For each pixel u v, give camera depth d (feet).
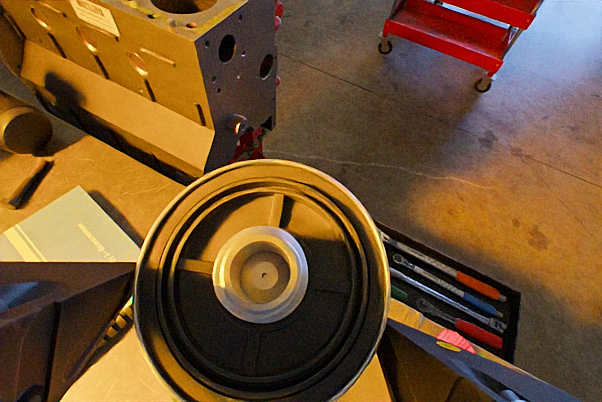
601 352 4.072
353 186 5.127
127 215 1.556
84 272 0.255
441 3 8.331
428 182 5.312
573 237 4.984
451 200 5.155
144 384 1.193
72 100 1.939
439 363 0.253
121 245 1.411
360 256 0.320
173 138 1.773
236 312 0.251
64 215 1.465
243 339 0.301
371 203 4.982
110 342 1.257
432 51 7.431
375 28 7.745
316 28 7.508
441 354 0.273
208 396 0.281
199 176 1.843
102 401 1.154
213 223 0.336
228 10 1.383
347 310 0.302
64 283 0.217
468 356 0.289
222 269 0.260
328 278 0.325
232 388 0.275
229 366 0.293
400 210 4.961
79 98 1.919
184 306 0.308
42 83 1.985
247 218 0.341
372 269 0.327
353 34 7.514
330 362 0.286
